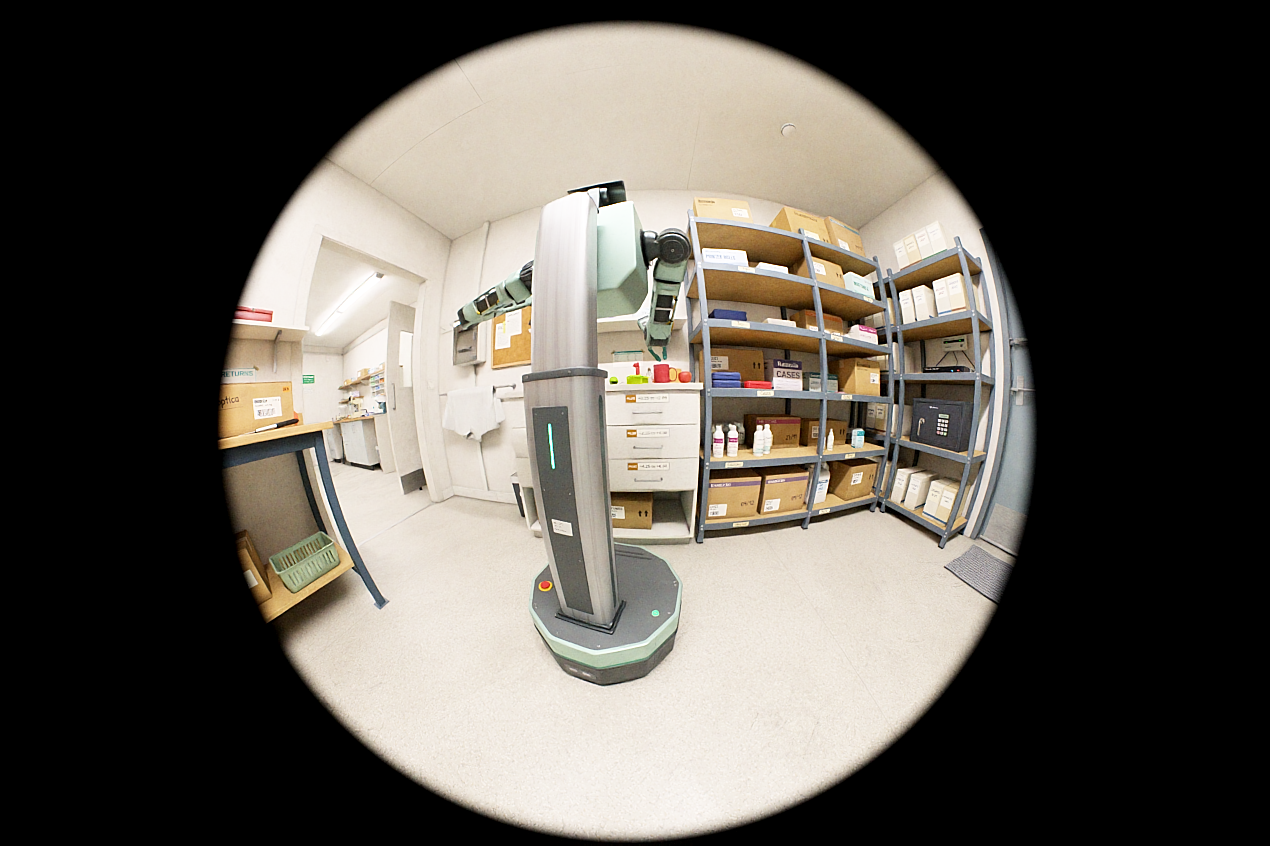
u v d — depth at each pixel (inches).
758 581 33.18
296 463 17.49
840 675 11.15
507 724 10.40
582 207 13.28
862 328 39.06
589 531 16.74
